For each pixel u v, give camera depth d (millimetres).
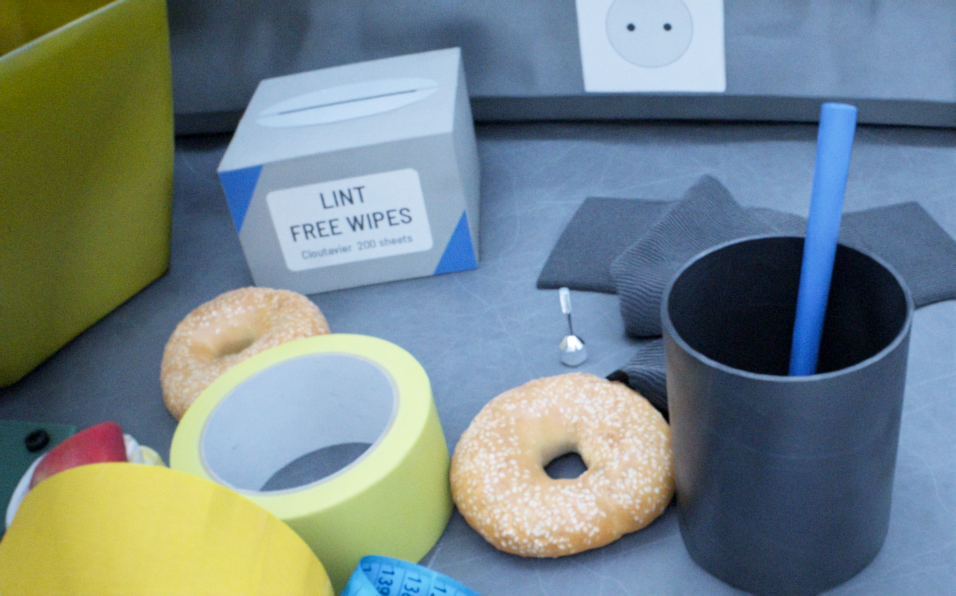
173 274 537
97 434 339
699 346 364
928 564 367
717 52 563
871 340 359
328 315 498
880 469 334
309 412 410
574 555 376
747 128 635
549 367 460
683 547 377
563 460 414
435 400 445
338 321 493
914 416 428
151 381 463
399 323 490
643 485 374
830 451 312
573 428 400
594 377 413
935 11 542
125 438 354
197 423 365
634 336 467
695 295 348
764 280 361
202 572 247
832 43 562
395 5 567
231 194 466
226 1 569
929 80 570
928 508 388
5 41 520
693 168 596
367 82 523
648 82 579
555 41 576
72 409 449
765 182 581
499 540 367
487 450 379
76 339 494
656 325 461
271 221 480
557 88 597
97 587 228
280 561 273
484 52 584
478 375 457
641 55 568
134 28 435
